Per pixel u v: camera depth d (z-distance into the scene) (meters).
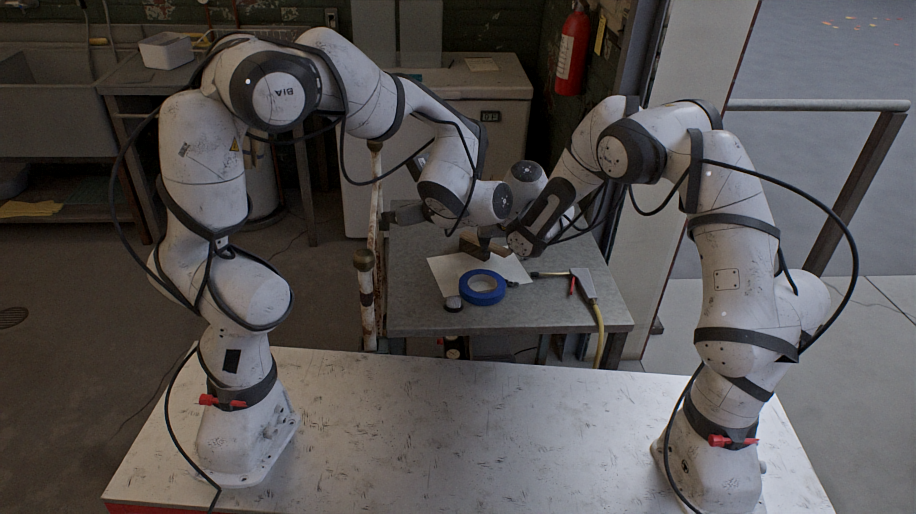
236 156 0.791
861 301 2.766
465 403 1.147
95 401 2.160
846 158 4.066
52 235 3.029
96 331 2.461
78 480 1.897
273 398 1.034
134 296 2.652
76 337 2.428
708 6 1.561
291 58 0.730
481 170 1.068
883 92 5.214
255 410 1.001
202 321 2.529
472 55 2.939
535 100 3.189
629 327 1.417
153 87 2.453
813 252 2.539
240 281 0.838
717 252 0.834
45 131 2.550
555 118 2.772
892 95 5.155
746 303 0.802
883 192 3.672
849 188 2.326
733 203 0.817
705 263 0.861
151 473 1.003
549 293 1.497
